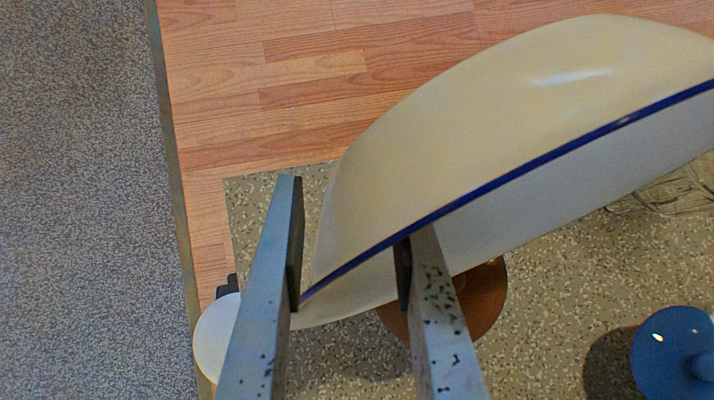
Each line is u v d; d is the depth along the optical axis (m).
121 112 1.382
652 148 0.219
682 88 0.107
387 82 1.434
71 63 1.393
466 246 0.260
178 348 1.308
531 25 1.482
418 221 0.107
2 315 1.295
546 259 0.454
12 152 1.352
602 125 0.098
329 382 0.430
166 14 1.426
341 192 0.151
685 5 1.517
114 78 1.394
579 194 0.247
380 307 0.321
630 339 0.448
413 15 1.466
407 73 1.441
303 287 0.439
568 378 0.441
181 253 1.338
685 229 0.464
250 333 0.102
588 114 0.111
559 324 0.447
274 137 1.396
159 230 1.345
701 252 0.462
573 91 0.117
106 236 1.336
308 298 0.133
